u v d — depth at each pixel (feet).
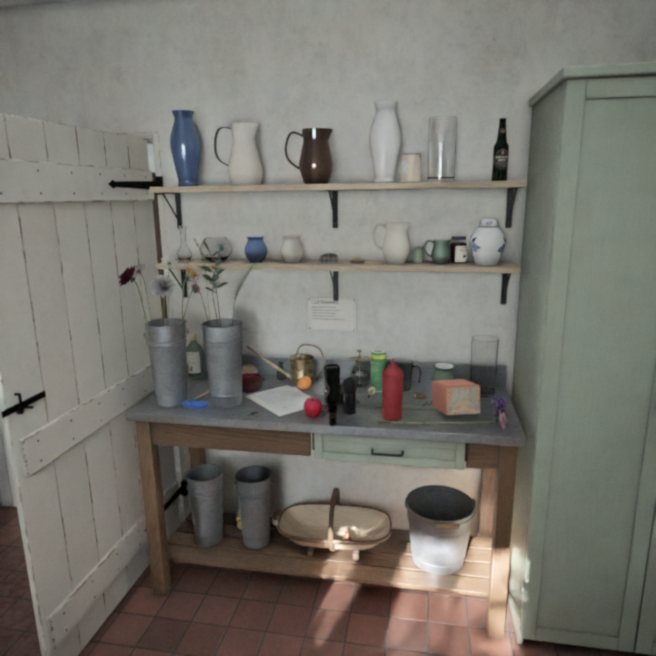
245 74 7.585
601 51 6.752
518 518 7.109
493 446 6.431
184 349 7.230
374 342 8.156
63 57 7.993
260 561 7.783
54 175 5.975
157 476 7.456
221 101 7.731
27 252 5.719
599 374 5.903
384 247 7.340
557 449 6.182
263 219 8.022
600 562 6.407
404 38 7.117
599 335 5.808
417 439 6.445
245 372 8.153
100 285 6.984
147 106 7.939
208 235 8.232
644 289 5.621
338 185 7.058
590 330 5.812
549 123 5.972
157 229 18.492
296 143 7.680
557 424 6.114
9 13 7.984
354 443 6.695
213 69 7.647
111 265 7.205
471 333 7.863
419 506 8.017
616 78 5.207
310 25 7.285
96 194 6.719
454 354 7.980
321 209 7.834
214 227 8.186
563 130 5.393
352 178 7.654
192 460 8.945
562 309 5.795
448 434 6.357
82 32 7.857
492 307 7.722
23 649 6.935
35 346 5.881
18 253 5.597
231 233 8.160
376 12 7.105
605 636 6.601
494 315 7.744
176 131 7.414
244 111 7.706
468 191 7.417
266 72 7.528
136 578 8.099
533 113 6.926
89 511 6.919
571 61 6.836
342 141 7.561
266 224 8.031
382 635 7.081
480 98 7.121
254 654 6.813
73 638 6.690
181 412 7.067
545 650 6.815
